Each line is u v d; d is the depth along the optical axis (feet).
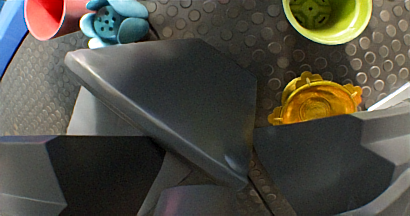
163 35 1.006
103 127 0.402
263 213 1.311
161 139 0.289
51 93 1.340
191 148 0.282
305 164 0.199
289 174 0.235
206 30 0.953
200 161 0.286
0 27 1.068
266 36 0.905
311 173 0.188
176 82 0.414
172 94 0.365
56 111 1.395
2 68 1.374
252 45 0.934
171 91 0.372
